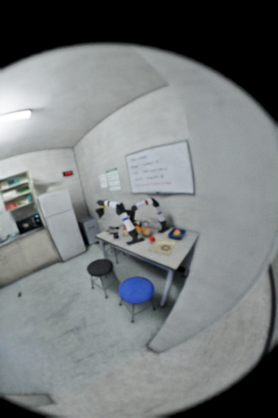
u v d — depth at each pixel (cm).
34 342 71.6
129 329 89.3
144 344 68.8
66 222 215.4
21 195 191.0
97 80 32.3
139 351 62.4
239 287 9.0
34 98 37.4
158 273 159.4
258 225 5.9
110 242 131.4
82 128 145.8
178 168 96.5
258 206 5.3
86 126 141.0
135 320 98.6
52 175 227.1
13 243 168.1
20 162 172.4
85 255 247.9
